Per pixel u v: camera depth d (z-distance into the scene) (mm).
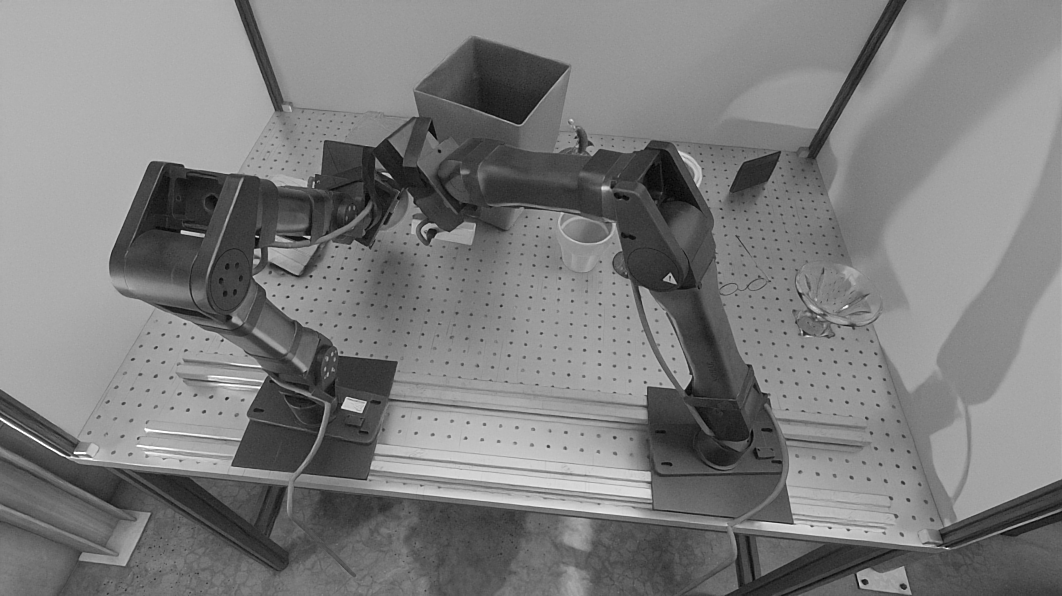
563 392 838
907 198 926
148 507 1557
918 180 903
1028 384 668
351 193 727
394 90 1239
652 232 507
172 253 444
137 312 907
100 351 837
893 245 951
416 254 1049
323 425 716
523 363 913
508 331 949
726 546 1555
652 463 771
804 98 1166
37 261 718
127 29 829
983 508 716
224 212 453
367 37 1145
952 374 790
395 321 952
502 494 784
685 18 1057
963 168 807
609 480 768
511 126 840
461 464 773
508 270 1030
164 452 775
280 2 1103
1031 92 704
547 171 561
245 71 1152
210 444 769
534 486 752
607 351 933
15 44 662
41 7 690
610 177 516
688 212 545
